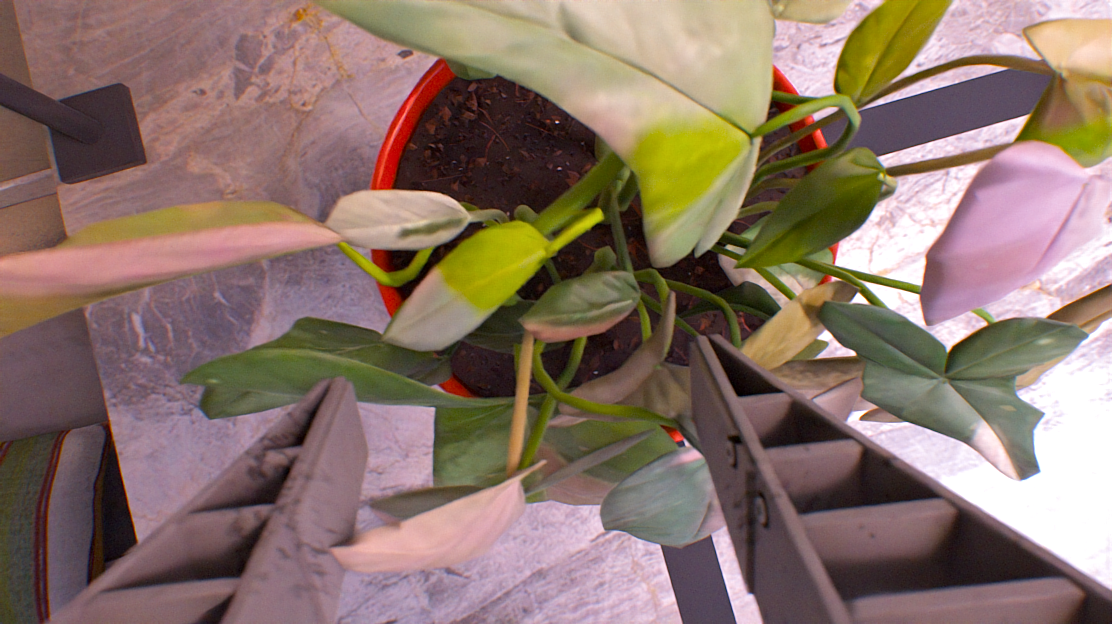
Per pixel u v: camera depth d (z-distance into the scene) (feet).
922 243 1.924
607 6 0.341
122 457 1.928
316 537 0.362
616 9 0.343
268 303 1.948
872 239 1.927
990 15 1.961
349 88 1.982
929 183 1.934
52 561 4.161
